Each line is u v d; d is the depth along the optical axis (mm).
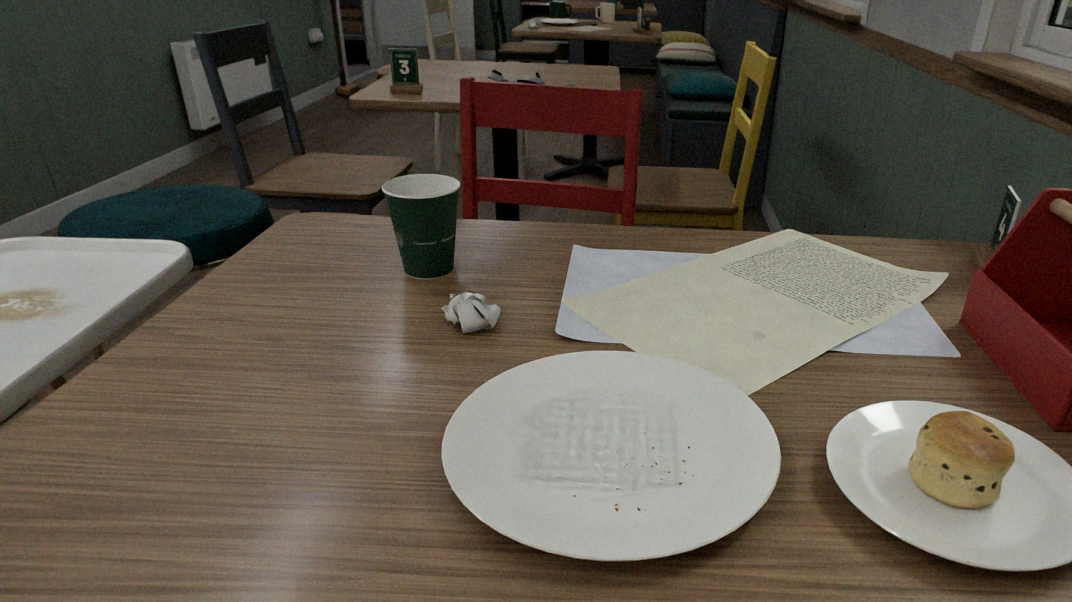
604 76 2246
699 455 580
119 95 3259
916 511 531
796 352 746
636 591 464
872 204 1900
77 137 3024
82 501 514
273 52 2235
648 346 747
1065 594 475
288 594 450
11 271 851
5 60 2676
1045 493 553
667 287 875
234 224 1289
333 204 2100
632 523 508
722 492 537
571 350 735
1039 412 663
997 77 1172
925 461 541
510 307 815
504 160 2201
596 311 810
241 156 2044
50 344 709
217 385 652
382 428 606
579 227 1050
